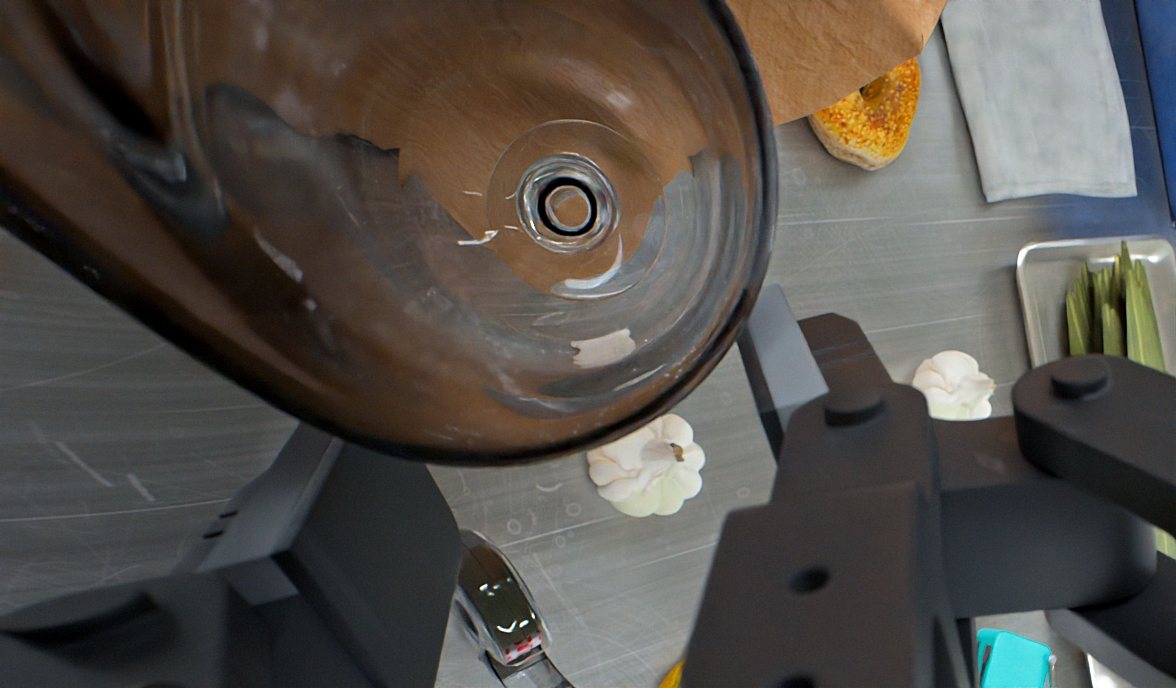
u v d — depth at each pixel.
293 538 0.075
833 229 0.600
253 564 0.074
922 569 0.055
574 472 0.500
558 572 0.497
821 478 0.070
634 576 0.525
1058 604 0.085
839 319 0.109
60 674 0.062
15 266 0.370
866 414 0.076
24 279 0.371
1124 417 0.073
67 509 0.374
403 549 0.096
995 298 0.696
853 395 0.078
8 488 0.368
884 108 0.583
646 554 0.529
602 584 0.513
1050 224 0.730
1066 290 0.745
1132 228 0.796
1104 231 0.773
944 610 0.064
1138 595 0.086
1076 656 0.777
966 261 0.675
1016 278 0.704
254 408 0.402
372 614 0.085
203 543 0.085
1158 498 0.066
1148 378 0.077
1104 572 0.083
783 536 0.056
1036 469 0.078
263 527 0.078
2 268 0.369
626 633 0.523
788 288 0.580
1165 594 0.086
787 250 0.578
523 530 0.484
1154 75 0.790
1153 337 0.755
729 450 0.559
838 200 0.601
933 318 0.658
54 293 0.373
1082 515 0.079
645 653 0.531
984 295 0.688
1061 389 0.076
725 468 0.558
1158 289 0.819
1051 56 0.716
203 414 0.392
